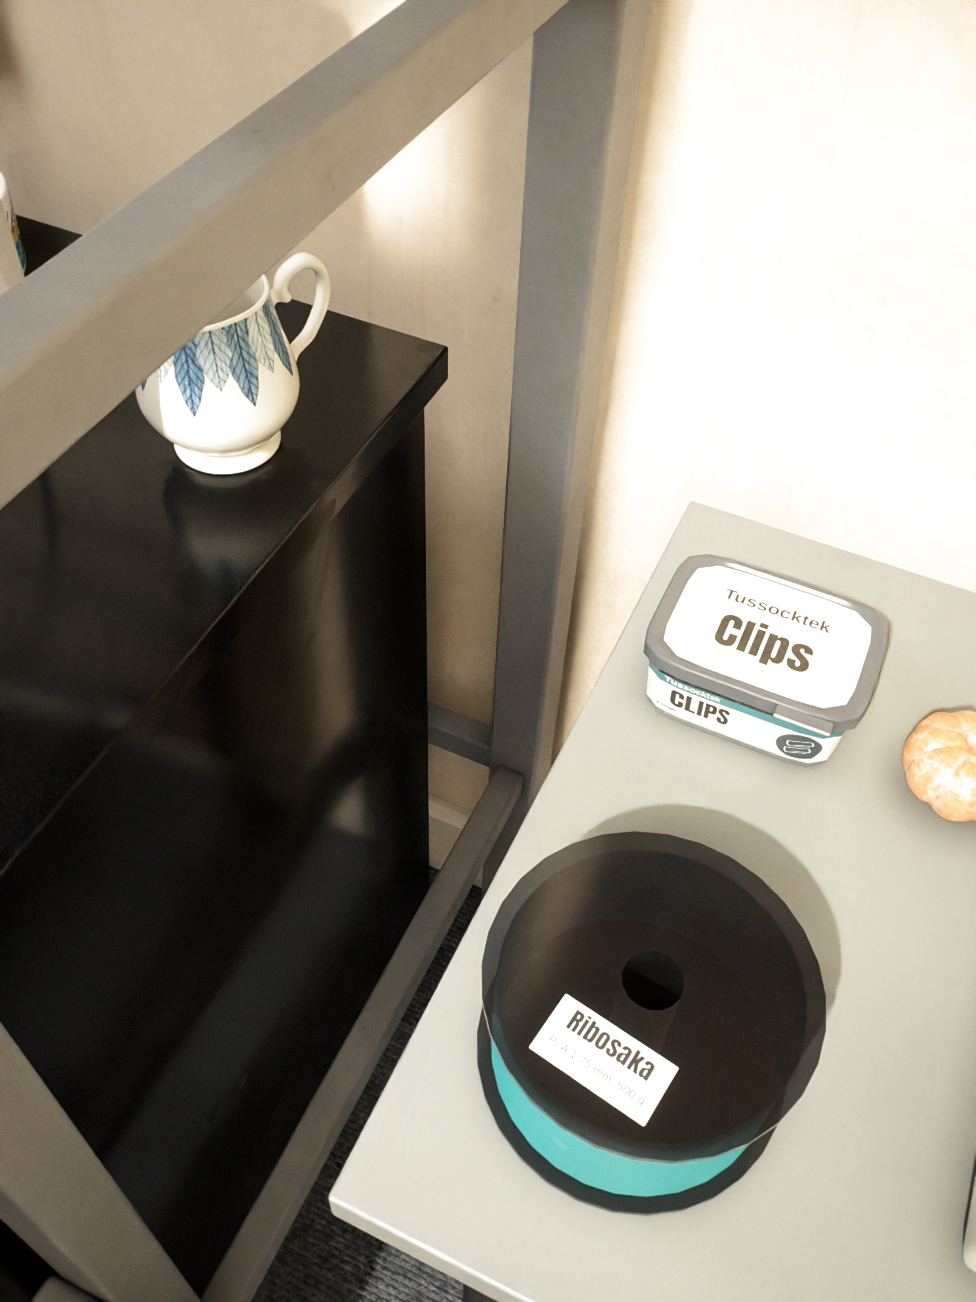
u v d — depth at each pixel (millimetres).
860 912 554
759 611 614
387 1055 1143
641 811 587
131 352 289
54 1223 409
